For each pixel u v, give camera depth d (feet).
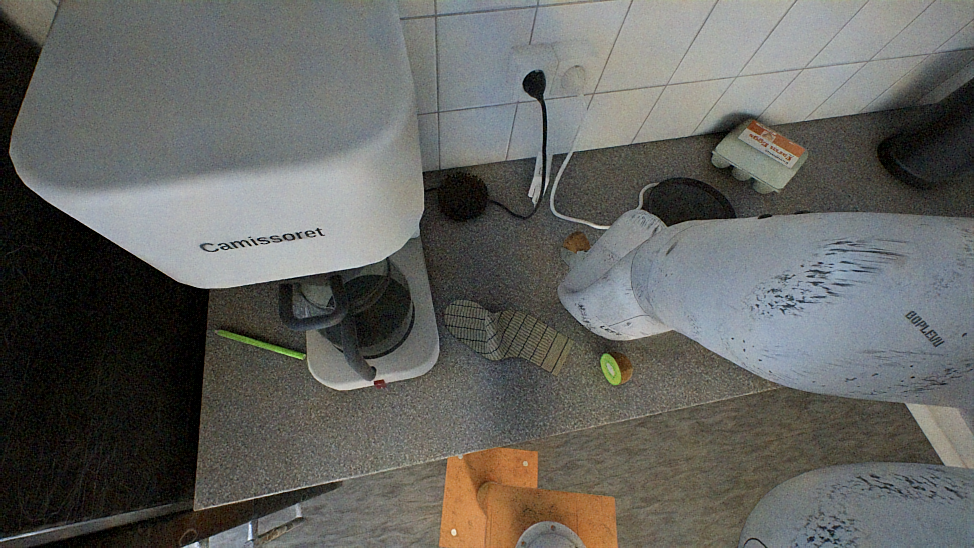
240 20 0.680
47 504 1.147
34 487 1.119
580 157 2.550
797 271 0.456
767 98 2.446
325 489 3.640
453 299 2.110
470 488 4.371
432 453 1.789
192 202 0.564
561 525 1.849
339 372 1.728
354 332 1.267
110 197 0.533
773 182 2.324
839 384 0.468
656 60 2.010
